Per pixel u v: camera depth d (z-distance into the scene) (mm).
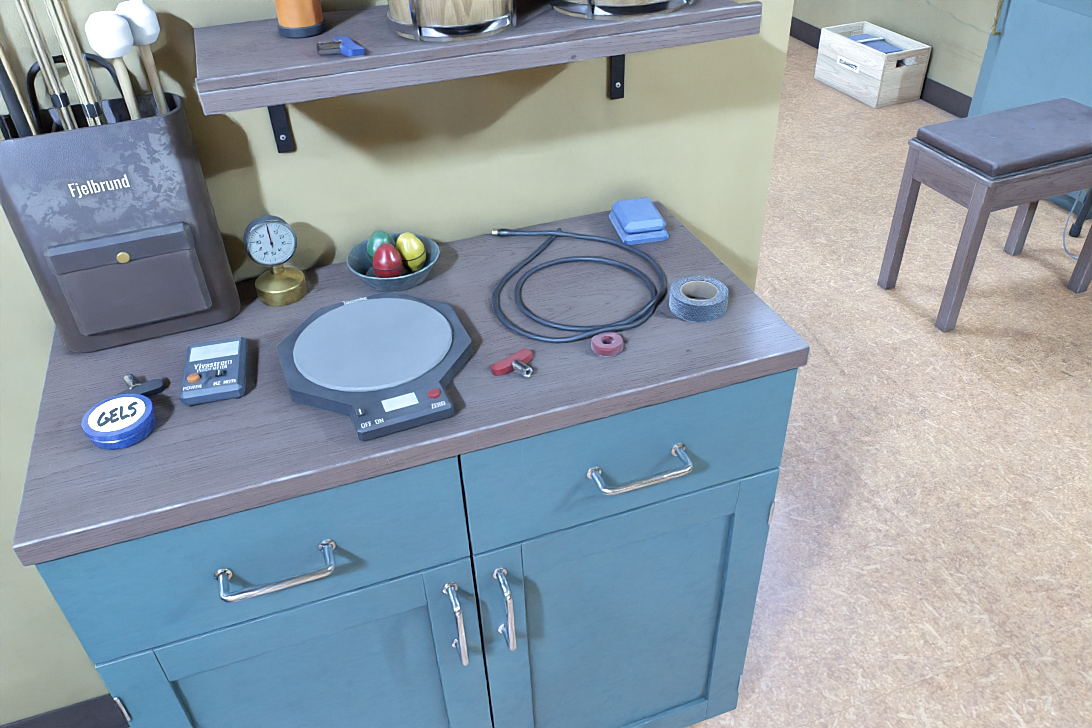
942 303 2458
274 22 982
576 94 1179
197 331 1073
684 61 1205
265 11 992
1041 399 2233
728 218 1389
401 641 1086
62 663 1450
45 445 909
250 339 1055
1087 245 2546
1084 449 2080
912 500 1965
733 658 1375
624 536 1105
